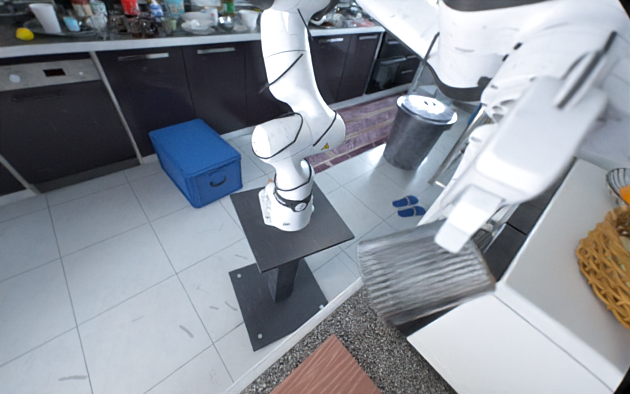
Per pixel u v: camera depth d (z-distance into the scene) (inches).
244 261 59.30
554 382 10.94
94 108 59.28
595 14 7.00
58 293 49.46
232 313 50.86
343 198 78.45
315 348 17.48
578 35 7.02
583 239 12.70
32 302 47.83
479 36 9.49
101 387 40.59
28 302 47.75
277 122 22.97
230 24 66.44
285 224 32.48
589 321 10.16
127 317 47.98
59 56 50.40
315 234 33.18
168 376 42.55
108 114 61.81
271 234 32.31
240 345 47.06
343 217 72.93
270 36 21.24
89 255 55.54
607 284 10.50
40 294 48.96
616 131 7.32
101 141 64.59
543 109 5.25
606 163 20.71
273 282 47.92
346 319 19.13
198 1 73.65
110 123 63.31
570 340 9.76
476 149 9.66
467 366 14.57
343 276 59.77
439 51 12.00
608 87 6.65
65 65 51.73
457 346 14.53
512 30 8.85
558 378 10.73
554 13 7.74
